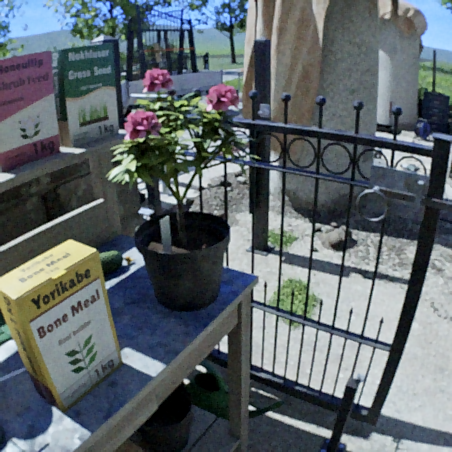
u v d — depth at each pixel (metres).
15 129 0.674
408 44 6.113
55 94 0.775
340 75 2.817
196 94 1.241
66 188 1.031
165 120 0.750
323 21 2.461
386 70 6.489
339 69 2.797
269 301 2.223
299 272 2.493
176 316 0.768
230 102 0.659
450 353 1.723
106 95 0.857
